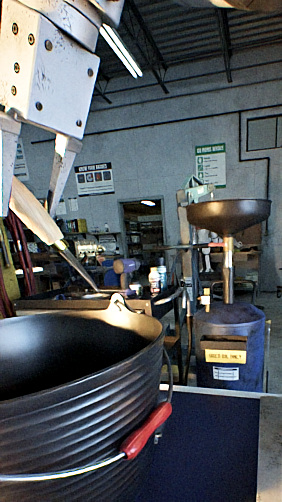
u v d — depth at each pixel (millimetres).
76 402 243
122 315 501
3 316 1533
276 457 417
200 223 1275
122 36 4367
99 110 5606
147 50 4292
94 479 290
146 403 330
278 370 2388
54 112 250
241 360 1364
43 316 499
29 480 225
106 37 3213
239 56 4850
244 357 1356
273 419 505
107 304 1338
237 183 5460
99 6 209
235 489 385
